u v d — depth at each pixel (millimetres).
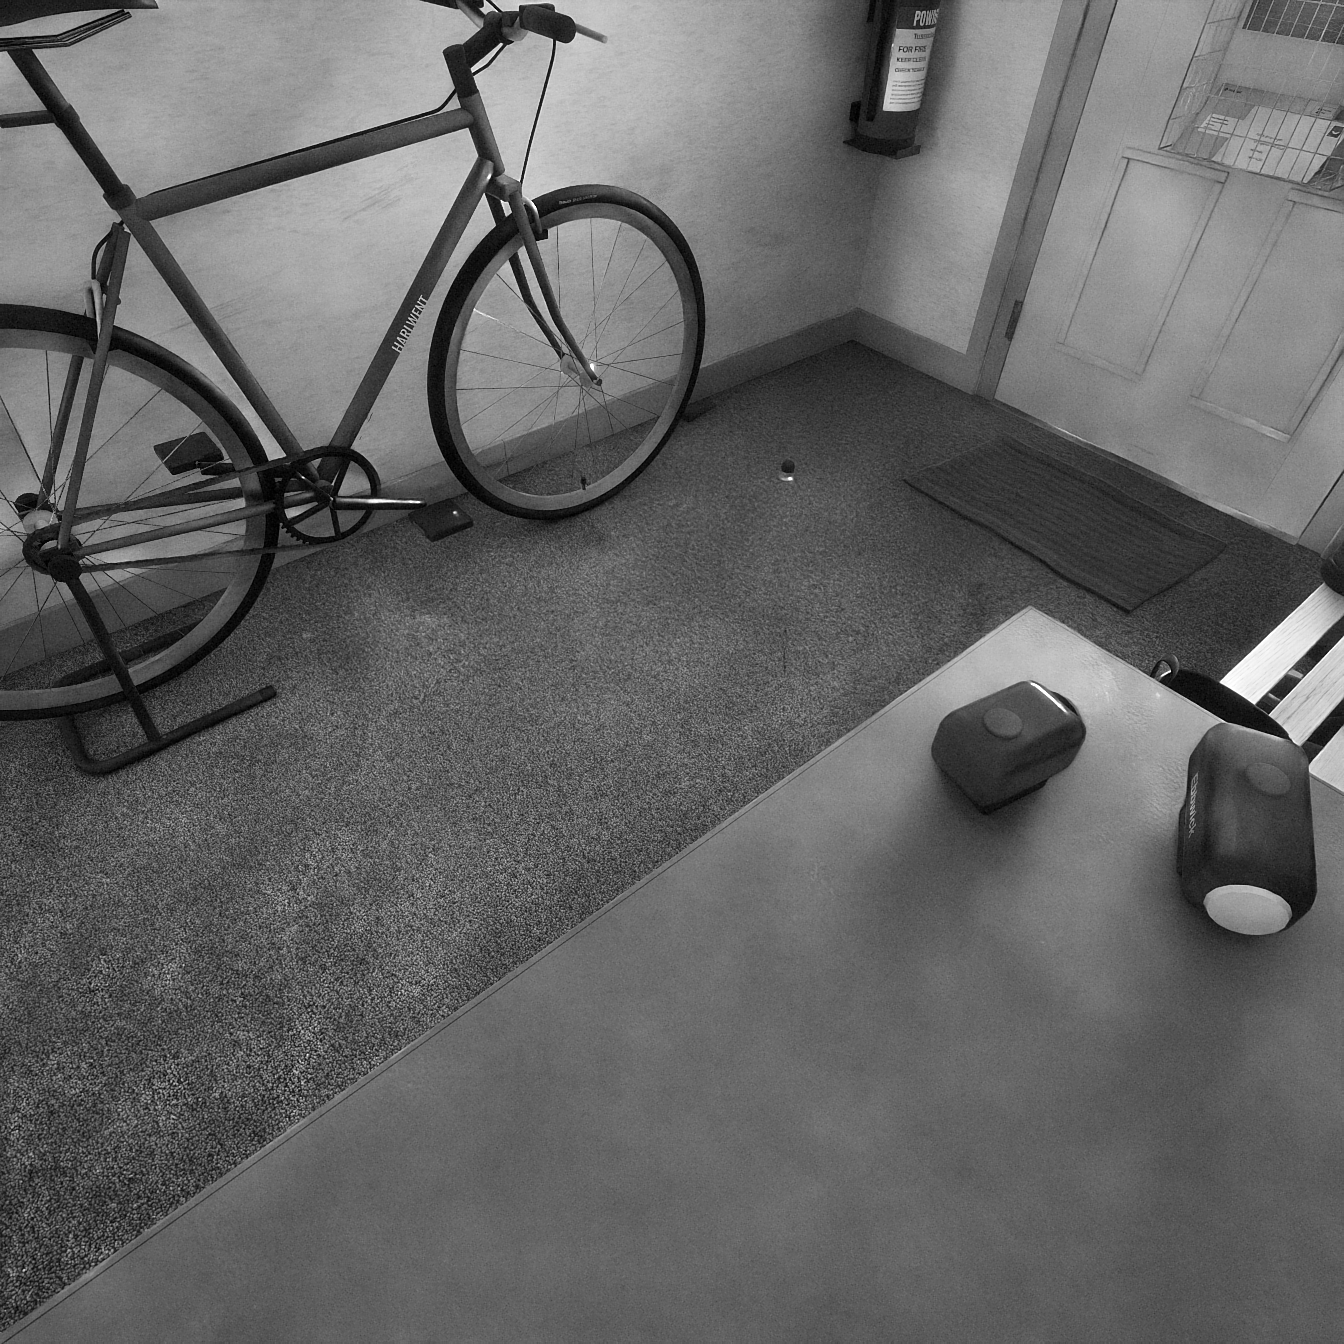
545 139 1703
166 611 1732
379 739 1509
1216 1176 241
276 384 1634
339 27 1380
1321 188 1553
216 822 1380
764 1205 234
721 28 1813
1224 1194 238
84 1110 1076
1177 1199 237
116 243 1139
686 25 1759
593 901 1295
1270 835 279
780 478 2117
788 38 1934
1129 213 1935
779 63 1956
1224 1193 238
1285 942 291
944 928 293
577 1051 261
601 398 2176
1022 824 323
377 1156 240
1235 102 1677
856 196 2359
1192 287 1904
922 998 275
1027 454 2209
